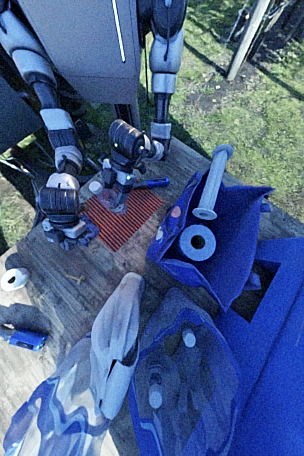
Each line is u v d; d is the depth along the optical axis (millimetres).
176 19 276
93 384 209
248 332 321
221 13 2190
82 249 519
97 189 283
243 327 340
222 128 1477
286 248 399
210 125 1472
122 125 245
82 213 560
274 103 1617
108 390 181
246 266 238
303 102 1636
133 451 366
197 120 1489
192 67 1791
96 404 181
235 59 1517
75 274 493
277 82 1727
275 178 1301
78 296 472
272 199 1237
